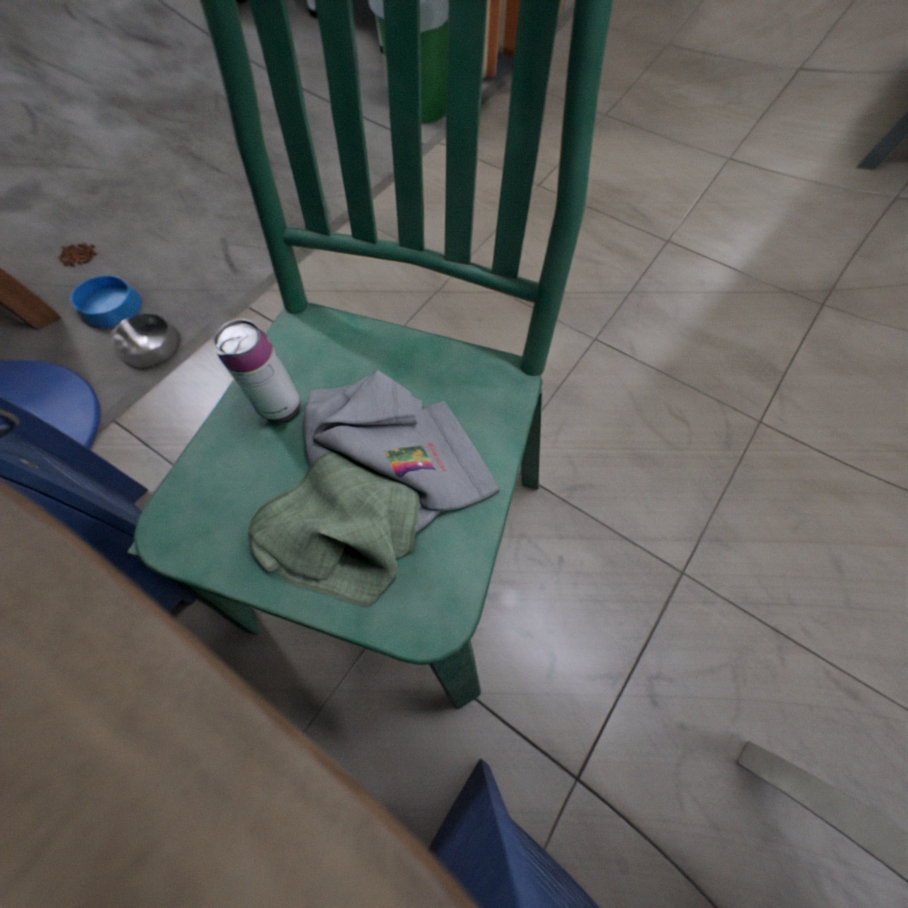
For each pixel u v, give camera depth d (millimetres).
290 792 191
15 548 236
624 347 1204
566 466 1065
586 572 965
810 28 1722
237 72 490
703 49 1739
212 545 552
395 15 435
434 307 1270
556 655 899
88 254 1364
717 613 927
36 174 1488
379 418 575
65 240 1384
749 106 1606
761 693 868
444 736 846
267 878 182
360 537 498
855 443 1080
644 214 1412
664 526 1003
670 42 1767
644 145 1548
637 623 922
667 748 833
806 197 1422
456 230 553
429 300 1282
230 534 557
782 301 1261
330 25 451
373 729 852
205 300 1290
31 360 1208
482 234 1385
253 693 219
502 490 574
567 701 866
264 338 521
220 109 1650
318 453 573
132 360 1176
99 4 1819
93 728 203
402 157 515
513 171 481
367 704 869
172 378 1182
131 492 1021
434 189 1472
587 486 1044
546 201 1442
